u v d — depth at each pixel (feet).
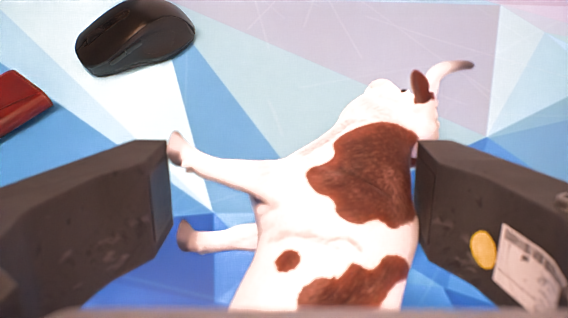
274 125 1.271
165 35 1.388
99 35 1.370
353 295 0.350
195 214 1.116
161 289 1.011
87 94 1.357
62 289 0.309
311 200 0.385
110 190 0.343
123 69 1.395
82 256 0.325
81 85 1.379
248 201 1.134
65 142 1.255
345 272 0.353
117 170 0.345
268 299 0.344
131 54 1.375
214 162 0.414
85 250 0.327
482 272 0.338
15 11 1.594
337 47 1.448
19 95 1.290
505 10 1.532
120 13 1.380
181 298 0.998
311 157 0.423
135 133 1.267
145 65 1.422
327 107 1.304
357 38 1.470
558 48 1.421
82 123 1.292
